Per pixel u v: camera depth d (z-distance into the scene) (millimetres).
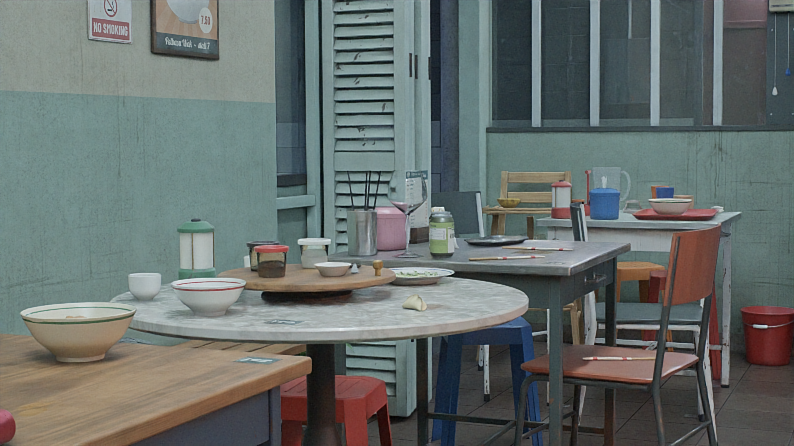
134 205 3471
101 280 3335
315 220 4587
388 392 4581
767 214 5809
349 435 2891
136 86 3467
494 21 8837
